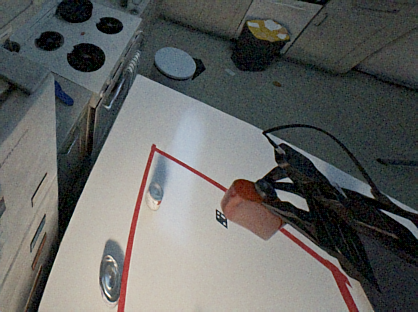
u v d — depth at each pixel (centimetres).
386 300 102.3
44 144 69.1
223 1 290.3
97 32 185.8
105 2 215.6
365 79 288.5
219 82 270.0
